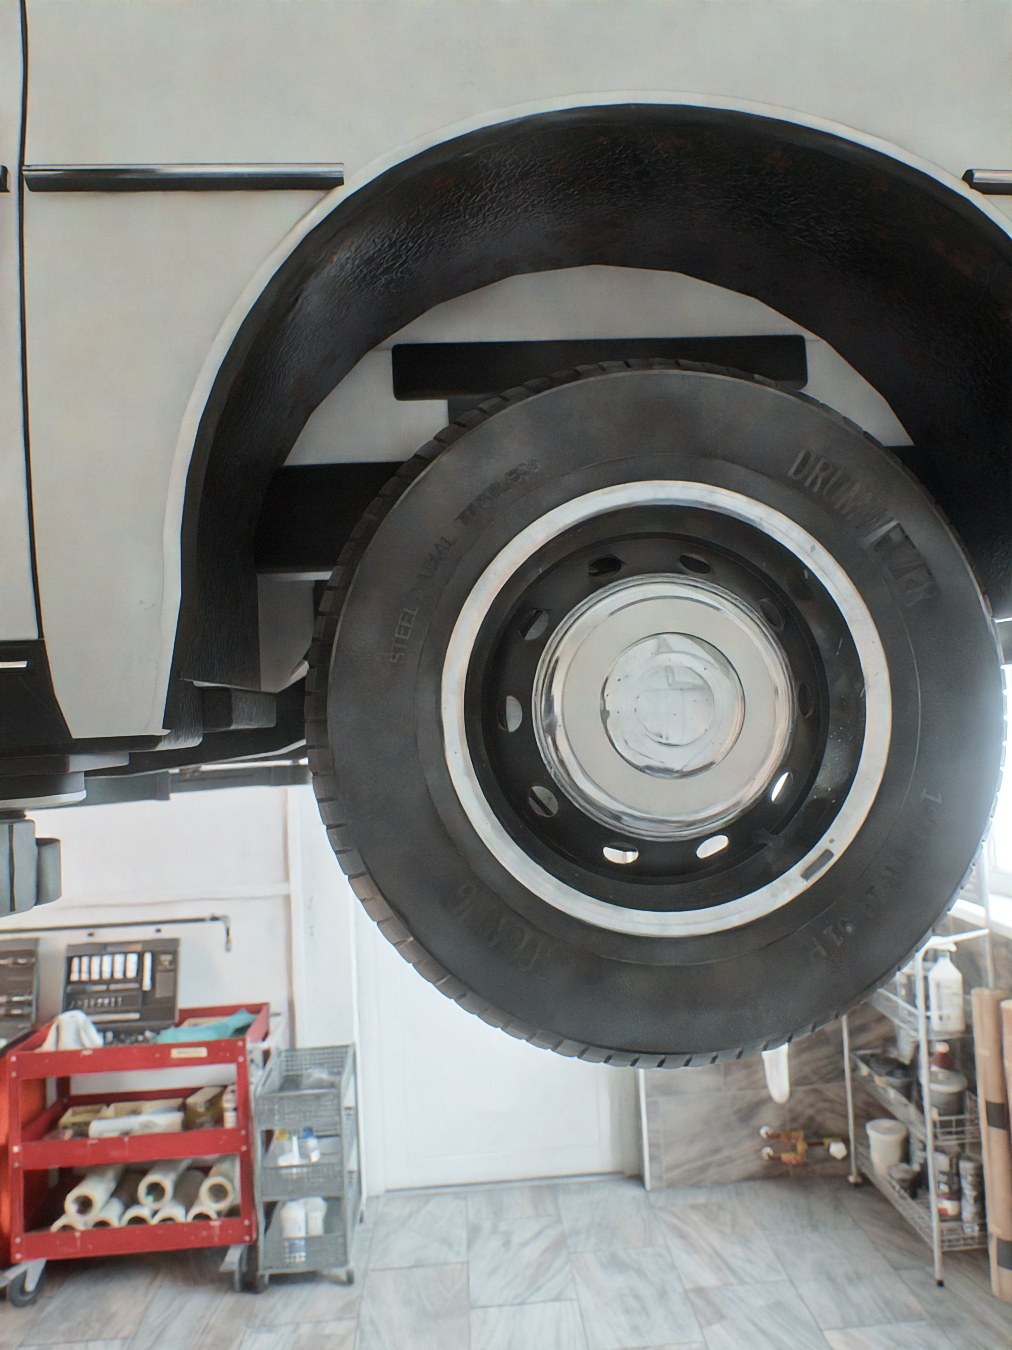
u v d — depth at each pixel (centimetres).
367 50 72.4
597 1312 285.5
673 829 78.4
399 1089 367.0
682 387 78.9
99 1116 332.7
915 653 79.6
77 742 73.9
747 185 87.4
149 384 68.7
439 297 102.6
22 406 68.3
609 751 77.3
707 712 77.0
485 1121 368.7
